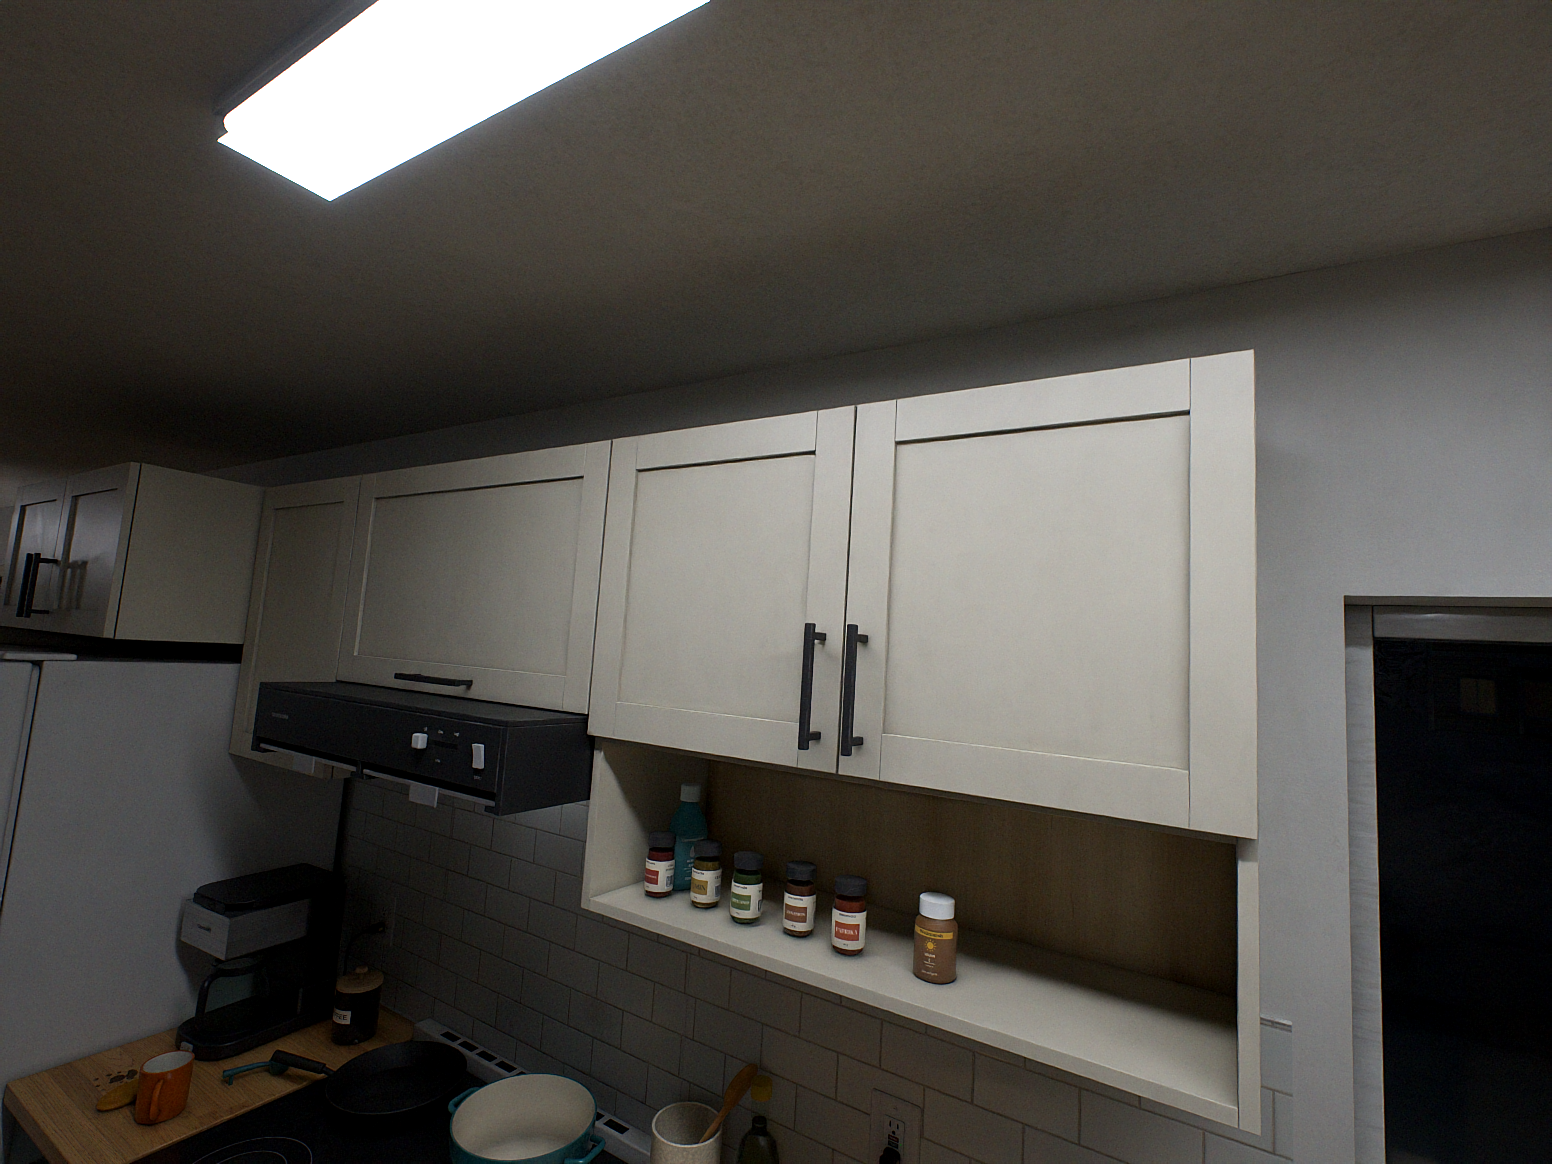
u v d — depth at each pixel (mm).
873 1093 1175
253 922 1633
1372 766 1005
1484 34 633
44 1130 1345
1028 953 1040
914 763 880
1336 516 959
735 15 661
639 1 603
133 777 1652
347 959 1975
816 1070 1235
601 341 1394
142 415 2118
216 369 1687
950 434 907
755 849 1338
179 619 1719
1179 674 752
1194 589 747
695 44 695
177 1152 1309
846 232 987
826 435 1002
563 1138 1398
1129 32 653
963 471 901
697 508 1117
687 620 1101
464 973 1724
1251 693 711
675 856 1212
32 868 1512
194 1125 1382
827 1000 1240
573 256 1092
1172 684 754
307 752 1362
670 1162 1179
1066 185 863
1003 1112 1075
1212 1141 941
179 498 1719
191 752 1744
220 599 1788
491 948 1686
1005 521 866
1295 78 691
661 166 875
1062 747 802
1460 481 898
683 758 1351
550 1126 1409
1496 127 735
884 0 636
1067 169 836
